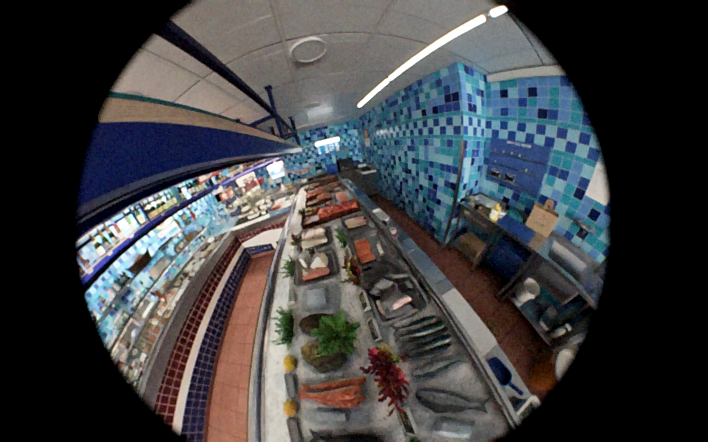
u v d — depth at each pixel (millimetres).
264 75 603
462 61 473
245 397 550
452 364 249
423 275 572
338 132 3891
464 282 1271
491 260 1203
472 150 1039
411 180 2221
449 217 1558
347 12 212
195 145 167
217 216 3745
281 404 236
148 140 62
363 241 939
